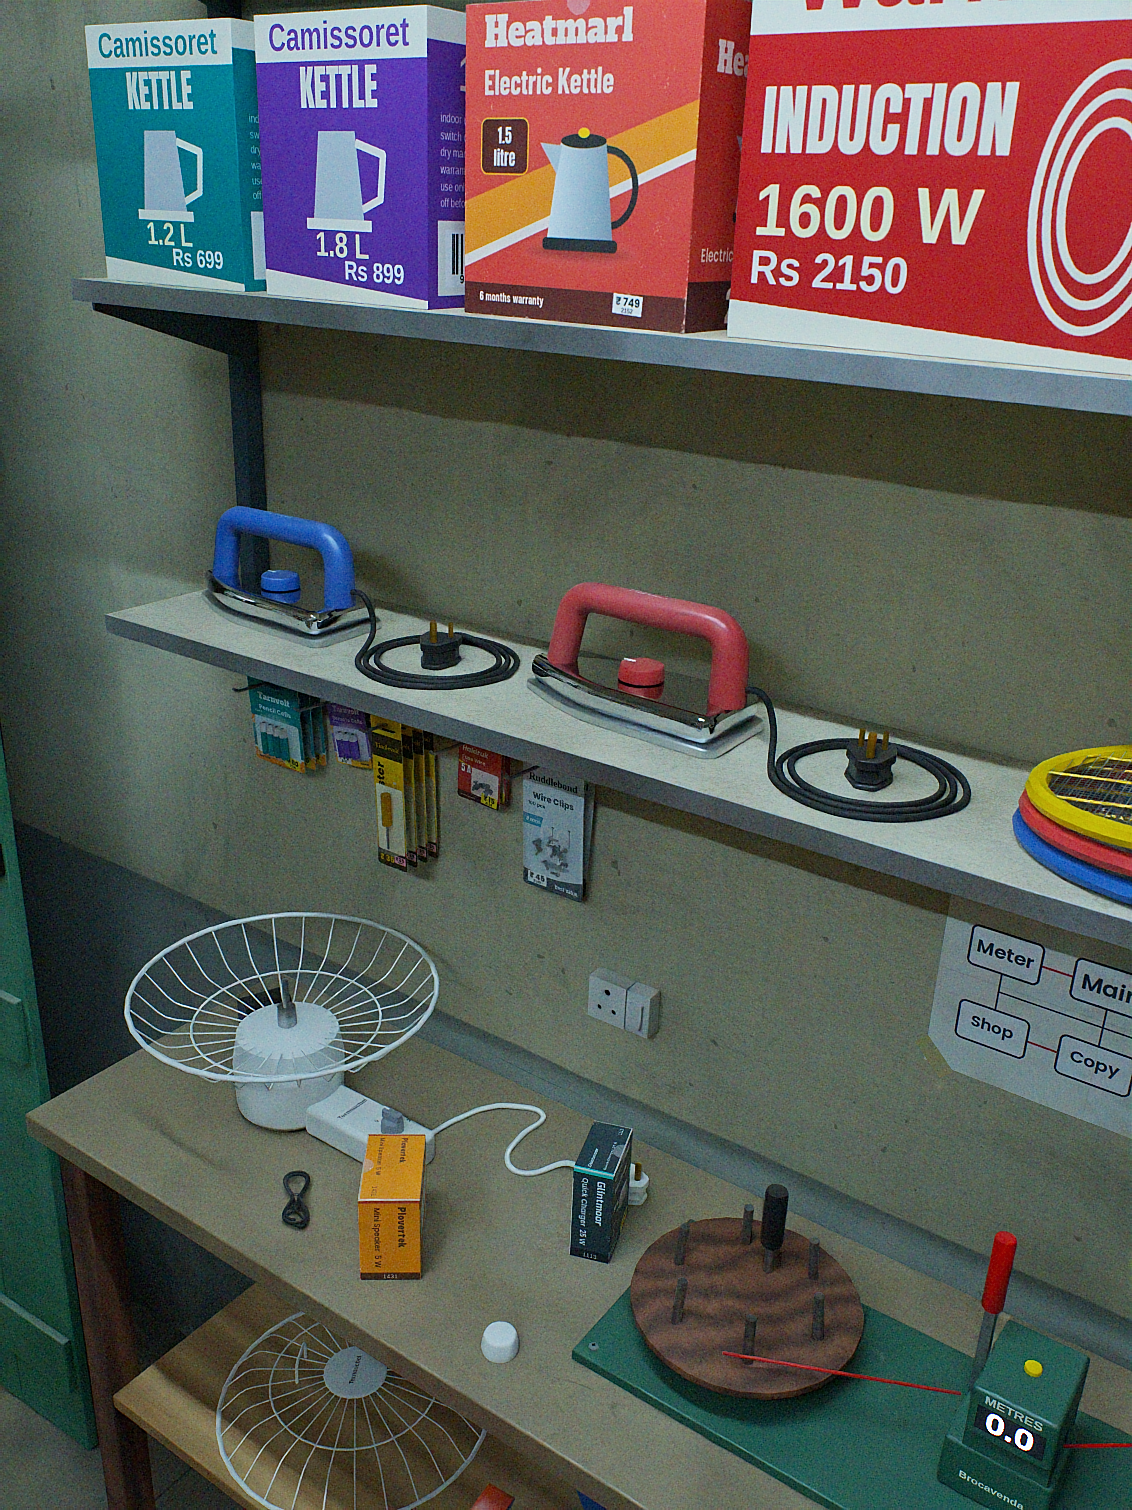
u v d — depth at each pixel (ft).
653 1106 4.964
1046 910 2.988
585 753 3.660
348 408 4.809
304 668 4.234
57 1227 6.300
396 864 5.089
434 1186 4.767
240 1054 4.933
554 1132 5.068
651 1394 3.917
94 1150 4.880
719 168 3.122
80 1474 6.774
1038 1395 3.466
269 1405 5.560
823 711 4.038
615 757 3.641
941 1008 4.123
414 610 4.876
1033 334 2.733
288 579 4.605
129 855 6.490
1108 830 2.899
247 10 4.538
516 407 4.383
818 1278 4.158
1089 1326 4.164
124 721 6.183
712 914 4.538
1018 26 2.584
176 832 6.206
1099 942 3.765
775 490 3.935
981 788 3.533
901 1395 3.945
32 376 5.814
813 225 2.936
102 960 6.927
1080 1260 4.112
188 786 6.046
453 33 3.406
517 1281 4.361
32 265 5.591
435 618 4.792
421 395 4.598
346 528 4.993
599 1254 4.440
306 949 5.899
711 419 3.987
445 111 3.452
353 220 3.640
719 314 3.287
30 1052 5.932
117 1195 5.319
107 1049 7.170
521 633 4.655
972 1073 4.131
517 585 4.602
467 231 3.466
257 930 6.068
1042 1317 4.254
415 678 4.156
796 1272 4.178
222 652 4.382
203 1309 7.411
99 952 6.921
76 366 5.621
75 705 6.375
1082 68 2.541
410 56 3.378
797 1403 3.905
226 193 3.893
